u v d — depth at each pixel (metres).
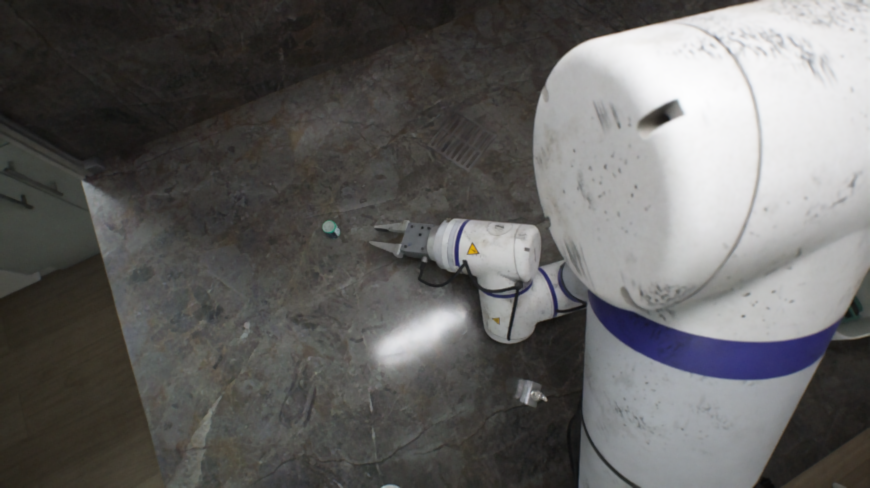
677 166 0.118
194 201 0.905
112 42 0.718
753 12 0.138
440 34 1.053
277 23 0.836
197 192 0.912
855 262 0.147
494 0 1.073
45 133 0.809
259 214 0.896
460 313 0.831
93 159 0.906
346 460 0.747
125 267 0.858
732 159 0.116
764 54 0.123
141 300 0.836
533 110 0.983
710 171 0.116
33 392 1.531
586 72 0.148
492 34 1.054
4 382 1.541
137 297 0.838
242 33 0.819
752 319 0.161
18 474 1.446
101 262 1.688
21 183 1.157
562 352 0.808
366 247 0.874
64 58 0.704
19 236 1.325
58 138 0.832
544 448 0.755
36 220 1.302
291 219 0.893
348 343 0.812
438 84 1.005
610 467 0.272
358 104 0.986
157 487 1.436
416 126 0.967
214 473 0.740
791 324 0.160
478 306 0.836
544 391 0.786
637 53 0.128
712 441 0.208
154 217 0.893
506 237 0.620
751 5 0.146
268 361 0.800
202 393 0.782
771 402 0.188
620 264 0.160
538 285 0.692
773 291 0.152
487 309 0.699
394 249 0.757
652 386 0.207
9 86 0.702
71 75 0.735
